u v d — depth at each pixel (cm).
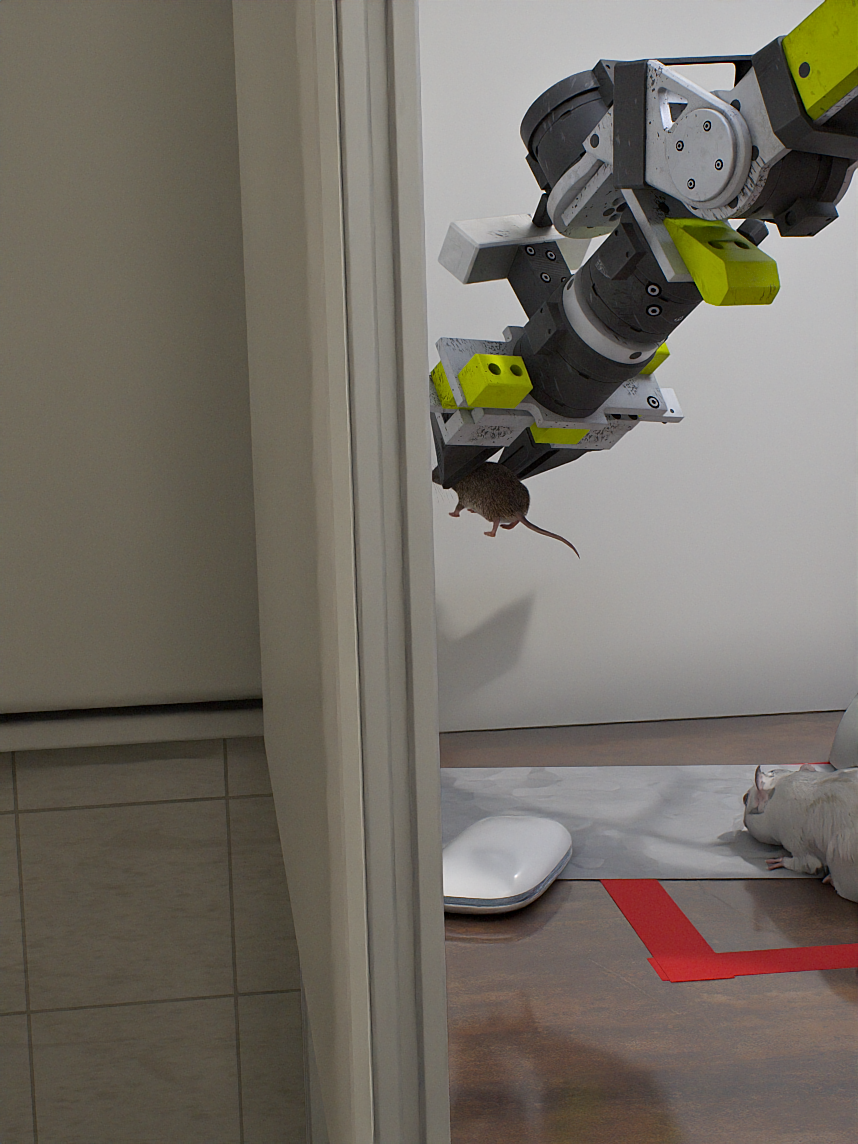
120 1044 137.6
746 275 89.0
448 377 97.6
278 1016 139.0
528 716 118.1
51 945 135.8
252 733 128.5
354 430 46.4
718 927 80.3
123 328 120.9
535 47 112.1
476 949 78.4
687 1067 66.0
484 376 95.3
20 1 117.2
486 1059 67.1
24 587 122.4
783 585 118.9
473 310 114.0
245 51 91.5
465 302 113.8
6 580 122.2
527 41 112.0
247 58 89.2
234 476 123.3
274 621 89.0
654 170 88.3
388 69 45.5
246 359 122.3
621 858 90.2
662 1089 64.2
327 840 54.2
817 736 113.9
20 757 133.5
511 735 116.4
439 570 116.0
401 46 45.2
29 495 121.6
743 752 110.5
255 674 125.4
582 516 116.6
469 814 98.6
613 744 113.3
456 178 112.7
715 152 84.6
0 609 122.4
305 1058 115.0
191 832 136.0
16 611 122.6
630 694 118.7
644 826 95.5
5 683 123.1
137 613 123.7
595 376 97.0
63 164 119.0
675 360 115.9
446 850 85.9
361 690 47.4
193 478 122.9
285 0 55.4
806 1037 68.3
